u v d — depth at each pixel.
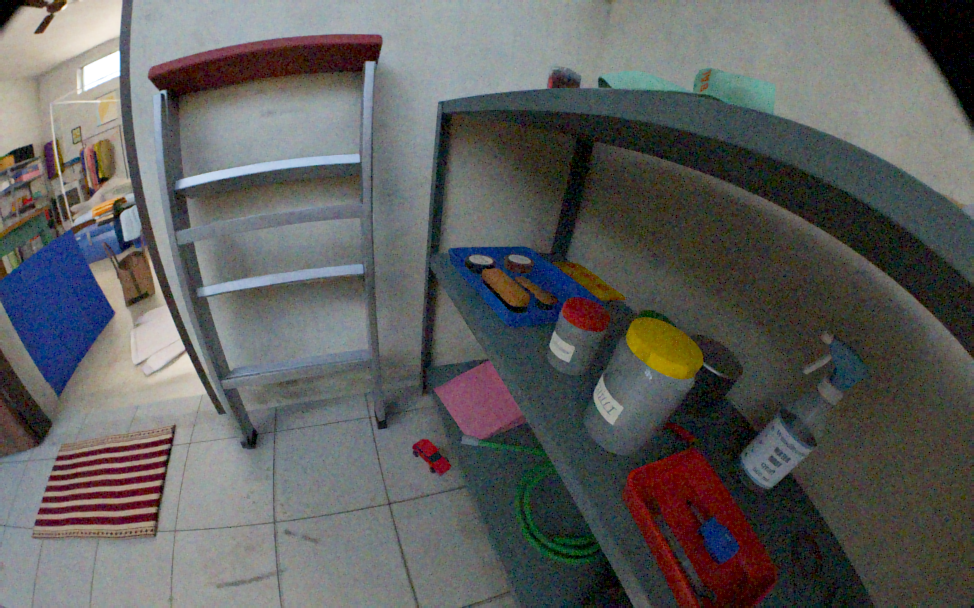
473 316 0.575
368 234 0.598
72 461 0.610
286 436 0.889
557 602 0.538
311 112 0.492
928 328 0.126
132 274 1.230
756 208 0.366
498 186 0.736
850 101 0.129
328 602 0.570
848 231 0.141
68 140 1.875
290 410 0.964
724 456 0.376
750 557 0.243
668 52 0.380
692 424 0.422
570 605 0.533
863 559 0.197
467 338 1.045
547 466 0.783
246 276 0.675
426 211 0.730
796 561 0.238
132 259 1.434
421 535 0.725
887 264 0.127
